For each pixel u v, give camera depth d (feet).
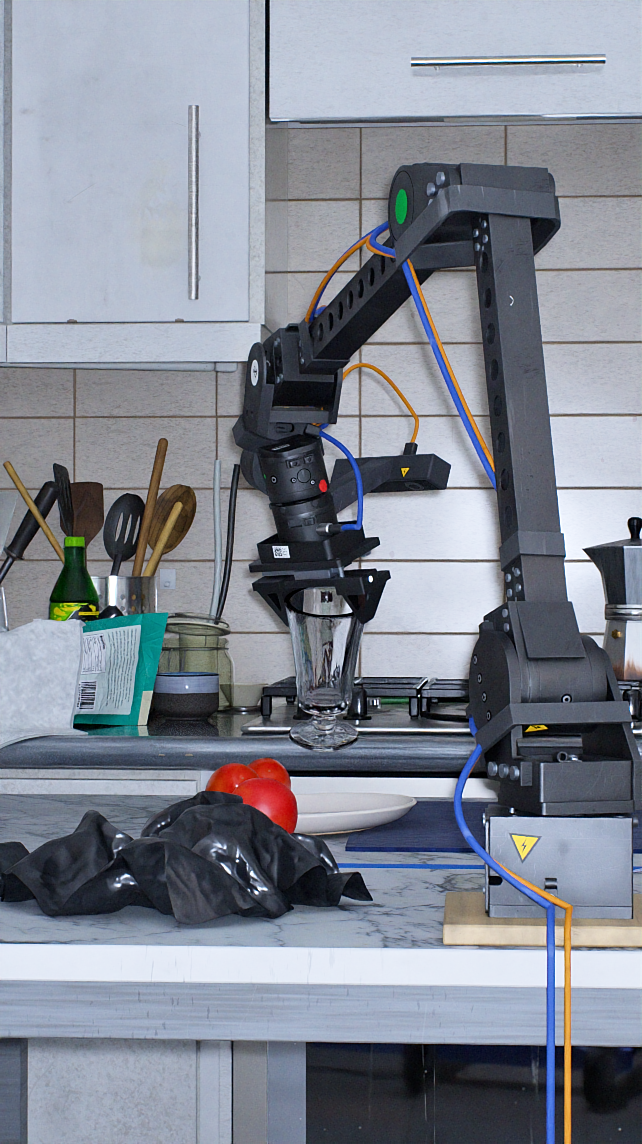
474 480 10.819
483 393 10.815
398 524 10.849
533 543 5.436
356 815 7.023
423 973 5.036
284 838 5.635
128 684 9.503
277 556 7.222
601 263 10.770
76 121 9.914
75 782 8.968
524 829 5.187
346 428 10.870
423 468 7.393
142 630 9.550
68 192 9.916
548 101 9.742
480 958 5.028
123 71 9.896
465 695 9.431
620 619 10.180
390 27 9.799
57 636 9.282
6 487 11.009
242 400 10.913
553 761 5.413
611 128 10.766
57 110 9.921
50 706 9.207
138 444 10.955
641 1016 5.038
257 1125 8.896
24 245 9.933
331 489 7.307
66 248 9.917
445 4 9.779
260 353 7.073
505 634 5.358
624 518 10.759
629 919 5.158
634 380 10.755
